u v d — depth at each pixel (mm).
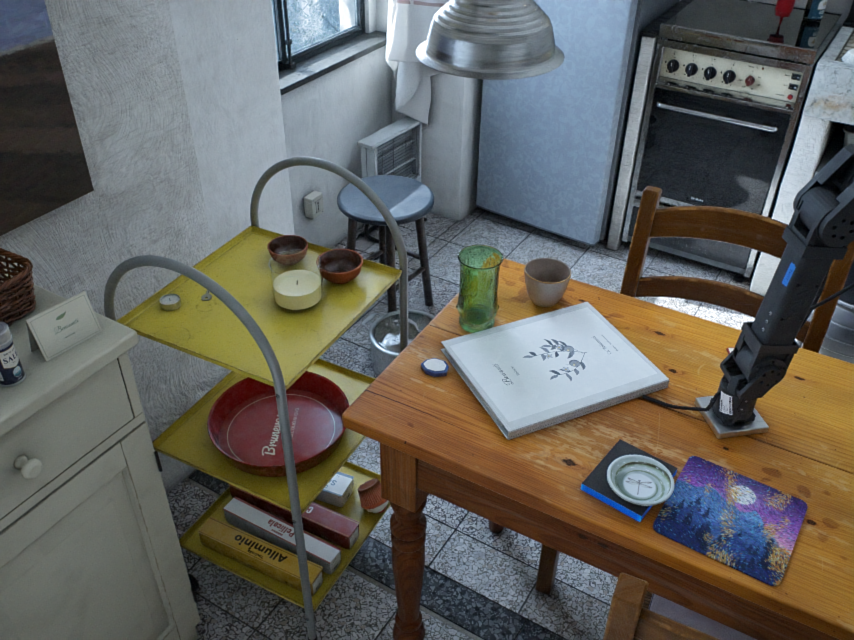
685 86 2776
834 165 1100
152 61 1689
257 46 2040
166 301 1545
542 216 3227
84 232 1678
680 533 1139
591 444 1281
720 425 1300
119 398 1351
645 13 2754
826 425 1323
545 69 1162
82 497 1352
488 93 3096
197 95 1921
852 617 1038
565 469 1238
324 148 2983
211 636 1860
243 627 1879
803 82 2564
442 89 3125
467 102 3127
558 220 3191
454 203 3381
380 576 1996
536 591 1967
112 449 1377
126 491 1454
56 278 1656
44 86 1462
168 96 1755
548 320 1513
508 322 1539
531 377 1381
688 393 1382
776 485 1217
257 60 2056
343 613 1912
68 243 1652
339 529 1860
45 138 1498
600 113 2861
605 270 3125
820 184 1129
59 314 1247
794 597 1061
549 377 1381
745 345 1265
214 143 2022
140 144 1731
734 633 1307
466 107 3135
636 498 1164
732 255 2987
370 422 1316
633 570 1222
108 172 1682
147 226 1824
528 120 3047
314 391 1826
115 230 1748
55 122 1505
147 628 1632
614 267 3143
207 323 1509
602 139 2907
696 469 1237
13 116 1429
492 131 3170
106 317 1338
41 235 1591
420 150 3254
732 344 1493
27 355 1254
